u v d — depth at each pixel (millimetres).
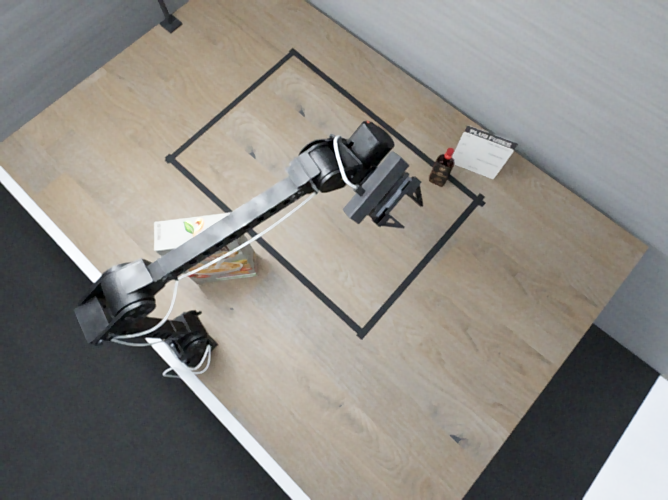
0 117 2324
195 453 1921
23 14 2095
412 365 1222
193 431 1949
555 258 1316
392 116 1486
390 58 1664
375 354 1233
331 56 1571
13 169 1441
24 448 1937
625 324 1900
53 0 2157
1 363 2057
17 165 1445
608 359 2024
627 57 1057
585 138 1317
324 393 1201
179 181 1418
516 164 1420
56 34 2272
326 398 1197
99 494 1875
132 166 1438
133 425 1961
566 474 1874
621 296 1772
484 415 1178
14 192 1417
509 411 1180
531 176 1406
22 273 2198
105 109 1511
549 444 1912
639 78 1074
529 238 1338
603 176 1377
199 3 1660
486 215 1364
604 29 1045
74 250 1350
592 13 1037
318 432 1170
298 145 1455
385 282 1300
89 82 1549
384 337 1248
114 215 1382
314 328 1259
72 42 2363
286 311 1276
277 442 1163
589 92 1195
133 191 1409
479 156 1330
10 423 1972
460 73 1472
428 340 1243
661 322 1719
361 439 1163
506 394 1194
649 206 1341
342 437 1165
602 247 1325
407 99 1507
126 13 2496
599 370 2009
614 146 1268
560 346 1233
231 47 1590
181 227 1023
